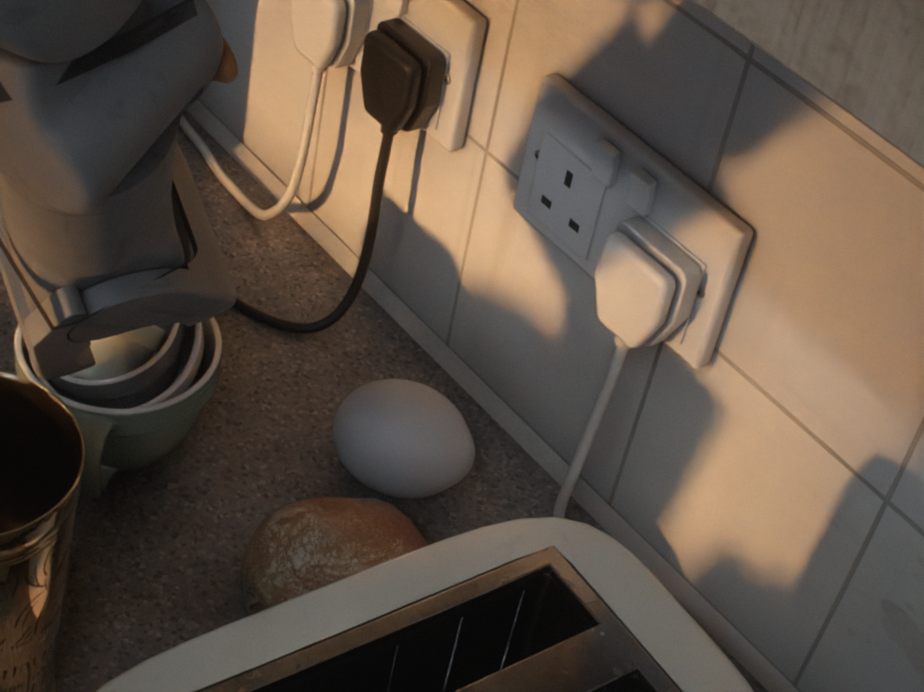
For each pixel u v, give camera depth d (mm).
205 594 816
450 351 977
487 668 642
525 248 890
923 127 263
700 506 841
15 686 695
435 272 967
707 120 748
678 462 844
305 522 786
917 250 672
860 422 731
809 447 763
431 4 867
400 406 855
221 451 894
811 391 750
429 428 852
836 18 270
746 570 827
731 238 744
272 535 789
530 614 633
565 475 919
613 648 589
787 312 746
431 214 951
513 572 610
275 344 967
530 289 898
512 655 648
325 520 786
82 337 623
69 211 492
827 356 735
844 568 769
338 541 776
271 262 1024
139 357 823
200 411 854
